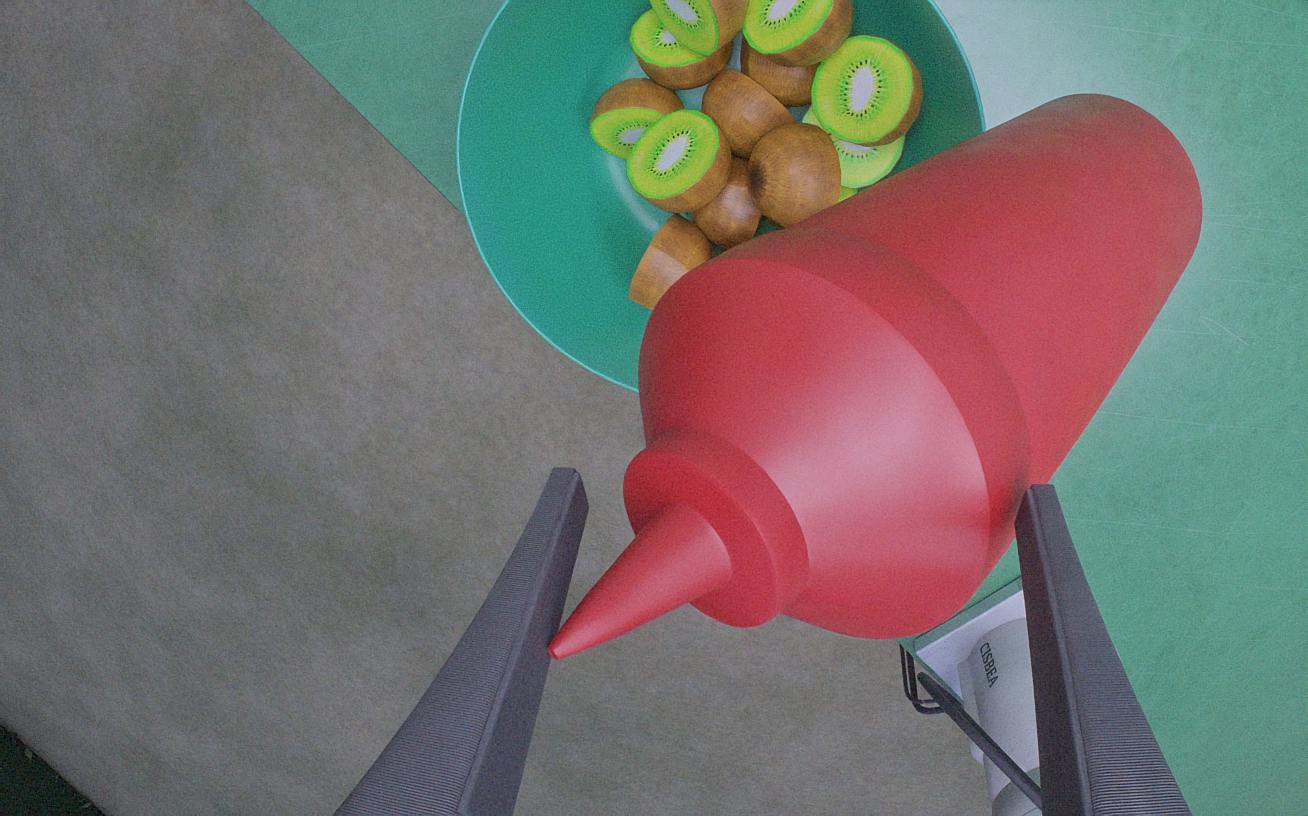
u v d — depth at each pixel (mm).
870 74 353
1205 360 459
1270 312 435
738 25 350
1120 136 191
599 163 470
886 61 347
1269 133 387
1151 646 568
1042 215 147
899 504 114
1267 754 605
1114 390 482
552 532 117
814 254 123
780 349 119
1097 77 400
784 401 117
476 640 102
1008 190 151
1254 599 532
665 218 483
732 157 427
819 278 117
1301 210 402
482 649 100
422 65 468
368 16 458
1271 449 475
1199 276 437
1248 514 501
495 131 392
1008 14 395
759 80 393
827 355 115
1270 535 505
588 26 401
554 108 428
